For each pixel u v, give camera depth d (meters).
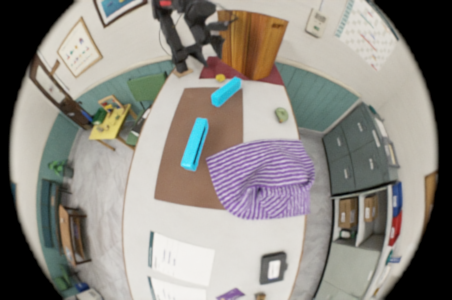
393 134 0.385
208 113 0.429
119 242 0.930
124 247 0.252
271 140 0.386
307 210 0.303
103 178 1.233
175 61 0.442
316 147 1.391
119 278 0.676
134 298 0.153
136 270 0.222
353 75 0.464
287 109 0.445
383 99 0.415
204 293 0.210
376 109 0.589
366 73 0.359
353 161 0.816
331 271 0.594
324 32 0.300
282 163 0.330
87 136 1.530
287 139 0.389
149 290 0.192
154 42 0.506
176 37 0.346
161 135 0.402
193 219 0.307
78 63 0.327
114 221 1.031
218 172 0.348
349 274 0.331
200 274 0.241
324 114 1.023
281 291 0.200
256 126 0.411
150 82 0.731
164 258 0.255
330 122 1.114
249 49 0.369
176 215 0.309
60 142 0.942
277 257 0.246
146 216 0.303
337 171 1.067
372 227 0.491
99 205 1.082
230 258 0.264
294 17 0.298
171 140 0.391
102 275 0.594
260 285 0.211
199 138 0.330
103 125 0.966
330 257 0.741
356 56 0.304
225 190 0.330
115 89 0.836
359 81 0.473
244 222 0.304
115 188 1.193
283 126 0.413
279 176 0.320
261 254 0.266
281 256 0.246
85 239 0.804
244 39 0.343
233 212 0.309
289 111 0.441
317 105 0.938
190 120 0.419
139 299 0.158
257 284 0.223
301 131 1.412
